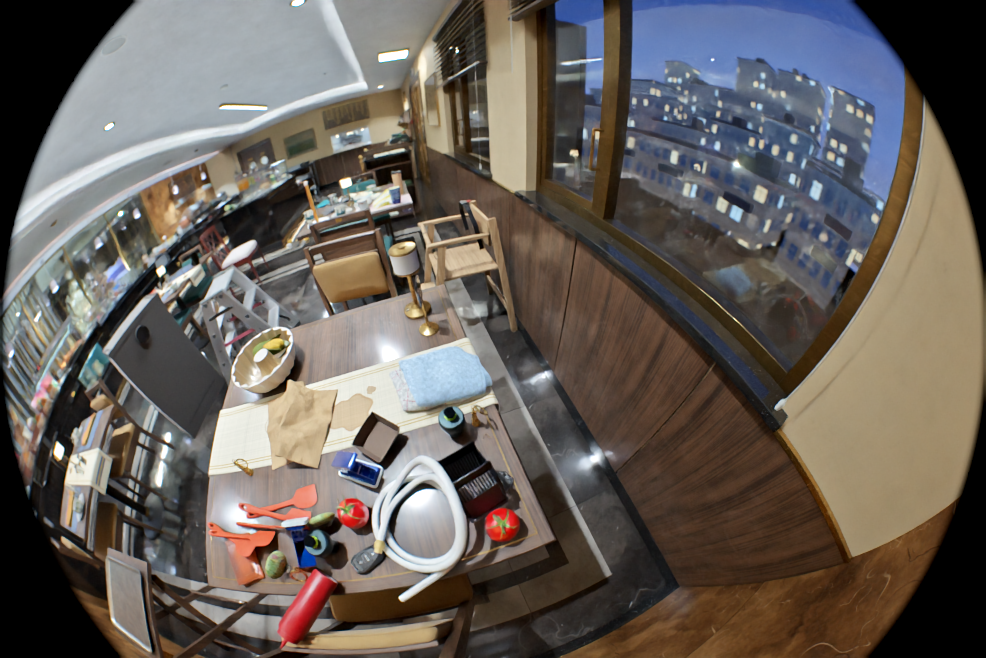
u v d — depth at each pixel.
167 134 1.283
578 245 0.959
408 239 3.065
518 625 0.718
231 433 0.569
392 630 0.285
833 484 0.211
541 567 0.904
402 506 0.488
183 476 0.981
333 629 0.368
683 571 0.659
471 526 0.462
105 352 0.552
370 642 0.252
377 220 2.446
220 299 1.183
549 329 1.424
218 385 1.540
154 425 1.194
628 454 0.971
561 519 1.054
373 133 5.950
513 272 1.693
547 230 1.139
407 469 0.493
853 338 0.195
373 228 1.542
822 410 0.264
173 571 0.469
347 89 4.297
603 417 1.109
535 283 1.429
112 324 1.312
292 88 2.773
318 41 1.432
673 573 0.716
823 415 0.261
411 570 0.393
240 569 0.299
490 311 2.067
